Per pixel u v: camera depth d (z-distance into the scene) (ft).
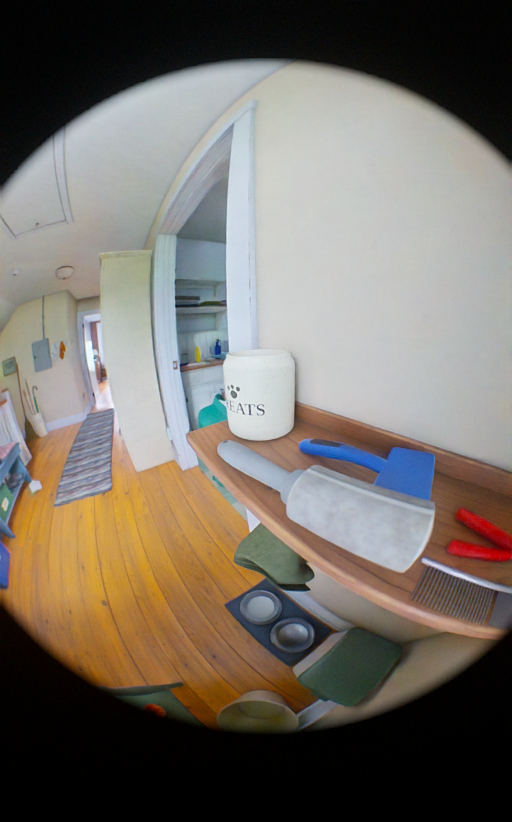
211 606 1.736
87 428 7.237
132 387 4.417
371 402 0.801
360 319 0.745
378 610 0.827
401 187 0.340
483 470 0.385
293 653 0.944
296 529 0.451
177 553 2.666
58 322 5.913
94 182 1.062
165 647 0.781
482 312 0.340
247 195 0.904
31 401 5.317
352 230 0.612
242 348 1.367
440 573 0.201
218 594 1.978
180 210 2.400
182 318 6.330
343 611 1.205
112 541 2.477
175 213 2.486
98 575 1.580
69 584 0.996
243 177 0.859
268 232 0.966
